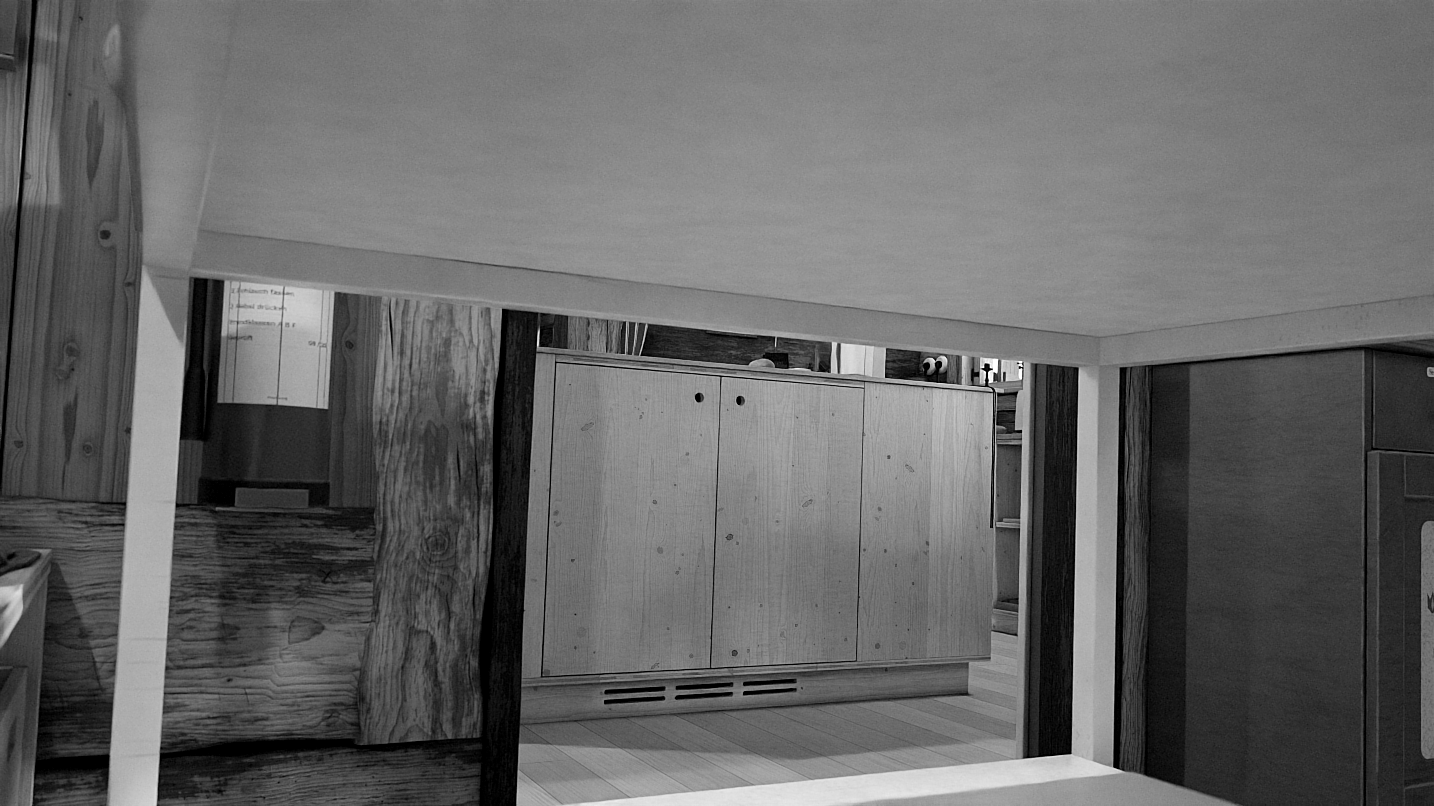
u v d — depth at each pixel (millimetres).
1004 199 874
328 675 1500
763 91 651
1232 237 973
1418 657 1850
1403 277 1118
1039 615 2305
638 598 2823
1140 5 518
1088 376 1640
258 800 1455
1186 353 1485
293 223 1057
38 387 1351
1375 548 1811
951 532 3289
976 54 584
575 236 1068
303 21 573
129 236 1401
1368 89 613
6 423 1335
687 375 2907
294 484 1322
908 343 1473
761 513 2995
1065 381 2265
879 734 2756
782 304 1390
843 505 3117
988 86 629
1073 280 1198
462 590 1580
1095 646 1600
